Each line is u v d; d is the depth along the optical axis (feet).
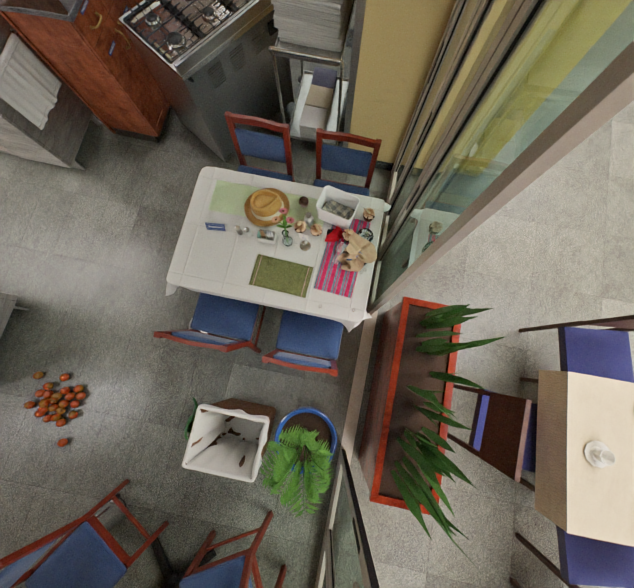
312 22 5.650
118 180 8.818
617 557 5.729
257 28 6.573
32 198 8.686
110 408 7.641
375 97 6.641
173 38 6.128
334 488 7.195
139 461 7.416
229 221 5.972
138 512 7.211
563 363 6.481
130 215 8.618
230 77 6.912
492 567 7.055
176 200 8.716
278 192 6.059
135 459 7.424
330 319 6.509
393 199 7.420
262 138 6.270
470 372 7.870
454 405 7.713
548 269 8.408
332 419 7.630
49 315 8.069
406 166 6.429
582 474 5.181
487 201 2.186
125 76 7.239
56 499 7.257
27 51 6.778
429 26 5.134
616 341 6.476
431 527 7.192
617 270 8.415
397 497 5.430
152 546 6.979
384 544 7.118
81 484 7.318
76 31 6.004
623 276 8.384
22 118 7.084
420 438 4.833
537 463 5.848
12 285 8.212
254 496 7.288
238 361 7.882
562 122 1.539
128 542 7.097
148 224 8.572
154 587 6.937
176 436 7.528
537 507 5.686
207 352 7.918
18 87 6.751
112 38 6.735
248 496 7.287
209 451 6.353
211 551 6.973
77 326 8.020
